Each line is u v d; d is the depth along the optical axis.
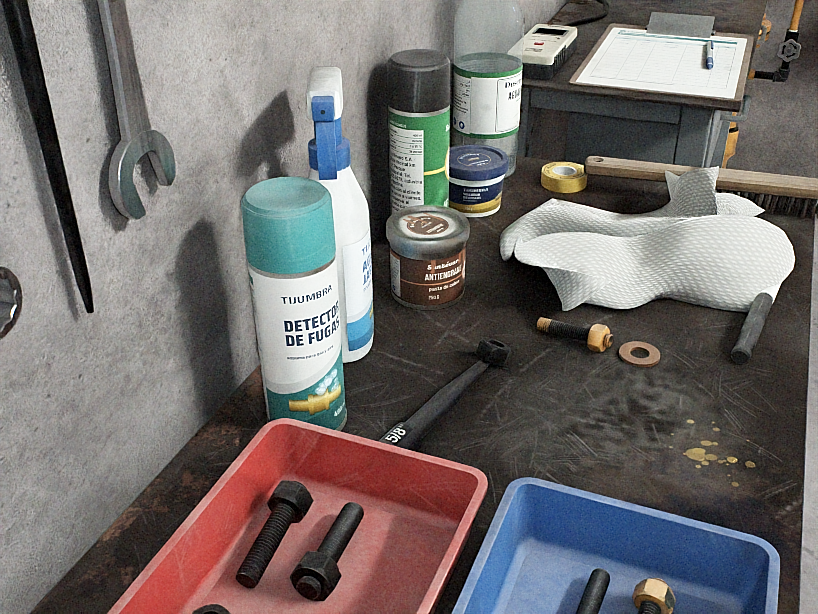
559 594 0.558
